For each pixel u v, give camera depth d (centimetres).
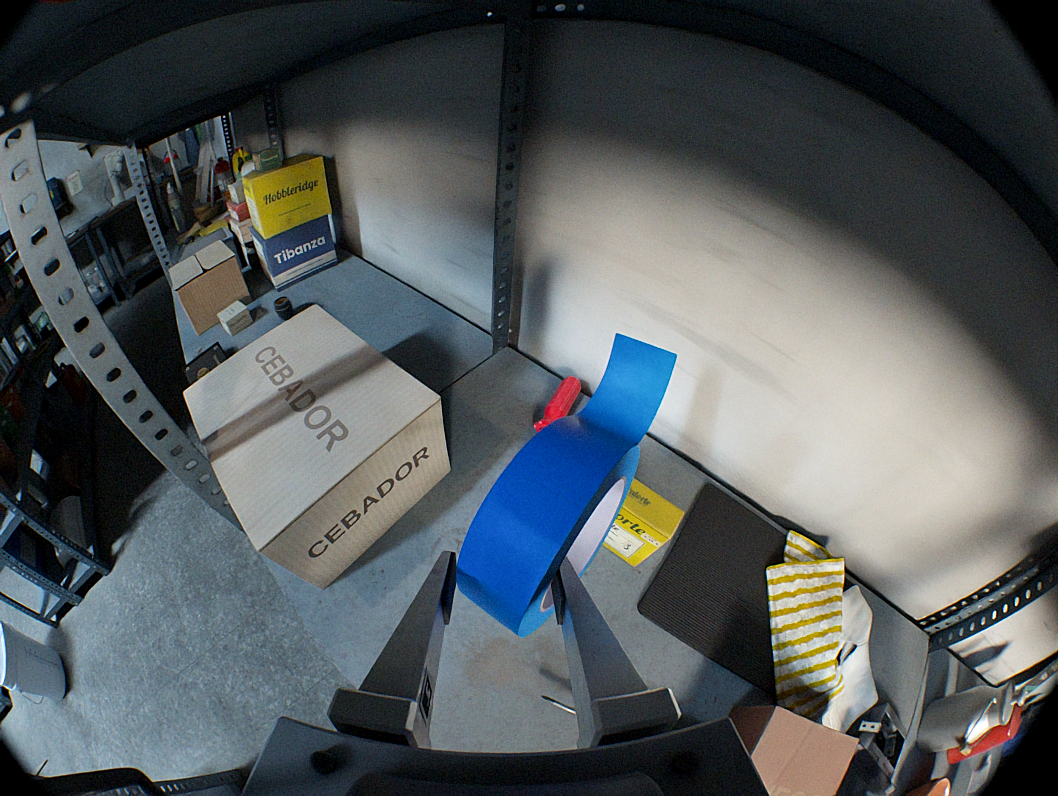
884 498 27.5
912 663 19.0
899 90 8.6
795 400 33.2
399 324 64.0
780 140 20.8
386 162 58.4
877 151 14.4
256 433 29.4
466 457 46.1
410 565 35.9
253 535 22.7
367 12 25.0
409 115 47.7
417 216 61.8
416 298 70.1
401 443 32.6
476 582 13.5
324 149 70.3
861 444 28.4
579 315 50.1
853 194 18.5
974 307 12.4
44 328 78.8
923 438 21.4
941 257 13.9
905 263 17.4
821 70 12.9
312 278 75.3
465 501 41.8
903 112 9.6
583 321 50.2
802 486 37.0
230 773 35.9
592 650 9.1
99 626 50.0
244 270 79.5
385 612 31.9
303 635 76.9
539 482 13.5
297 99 65.6
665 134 28.0
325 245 74.2
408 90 44.3
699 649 29.3
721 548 37.7
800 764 12.9
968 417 15.8
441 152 48.7
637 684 7.5
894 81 8.4
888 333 21.6
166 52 12.3
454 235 58.1
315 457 28.4
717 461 46.1
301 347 37.9
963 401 16.0
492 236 52.6
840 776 9.5
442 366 57.1
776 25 12.7
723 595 33.5
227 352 56.9
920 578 24.1
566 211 41.6
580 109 31.9
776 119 19.8
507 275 50.6
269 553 23.2
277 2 10.4
